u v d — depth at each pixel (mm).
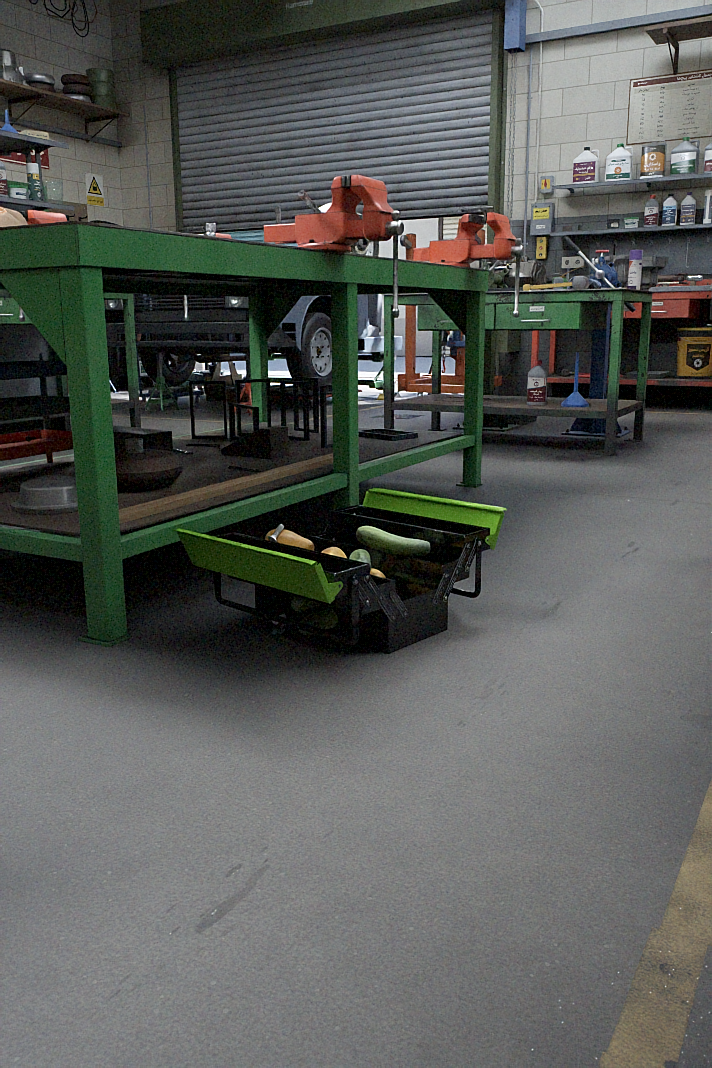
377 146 7766
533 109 7143
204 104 8512
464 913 1036
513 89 7186
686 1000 900
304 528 2966
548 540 2775
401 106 7594
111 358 9427
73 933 1008
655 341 7055
